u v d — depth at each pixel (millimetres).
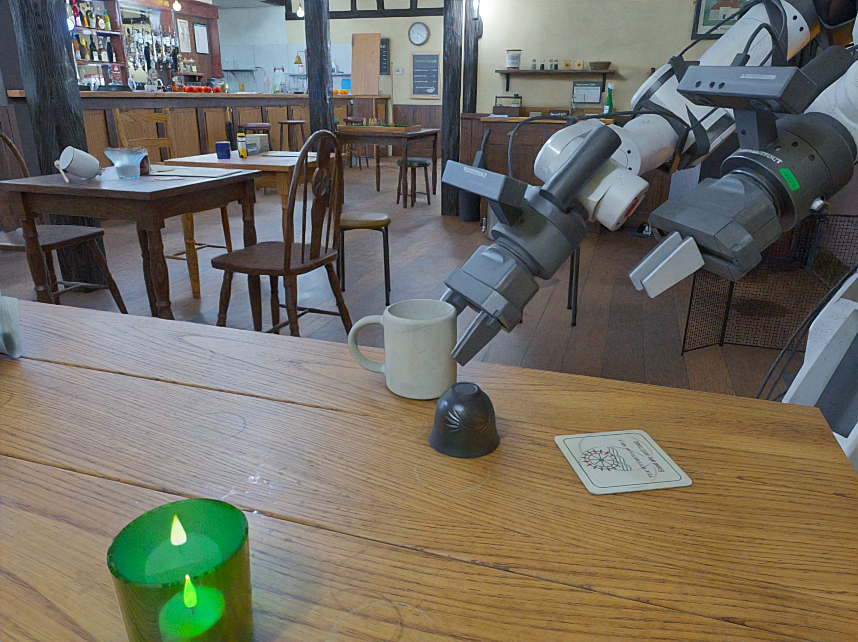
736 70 525
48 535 463
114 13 7522
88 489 518
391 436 604
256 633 381
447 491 520
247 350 802
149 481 529
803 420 641
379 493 517
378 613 397
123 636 378
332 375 733
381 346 2756
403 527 476
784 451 584
